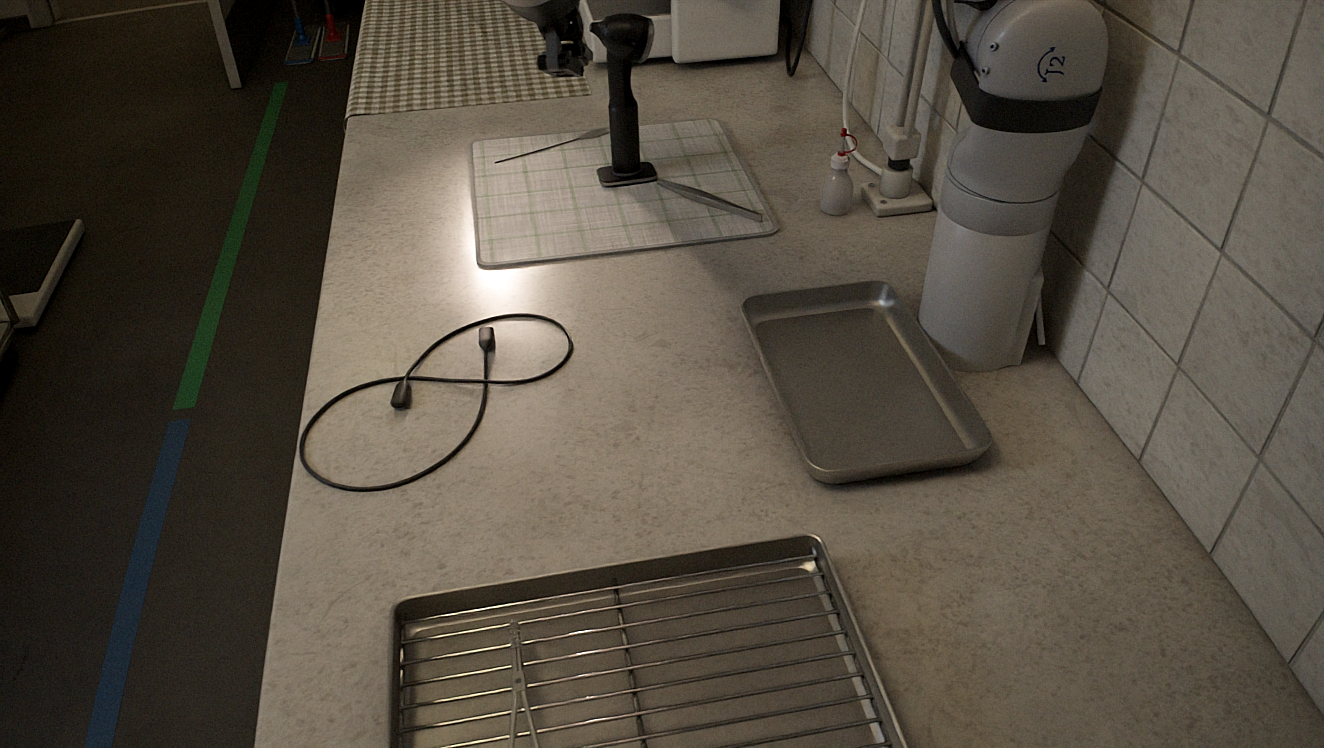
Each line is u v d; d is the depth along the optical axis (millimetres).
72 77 3817
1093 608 670
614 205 1105
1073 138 732
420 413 837
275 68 3783
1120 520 732
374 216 1099
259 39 3989
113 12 4426
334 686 631
